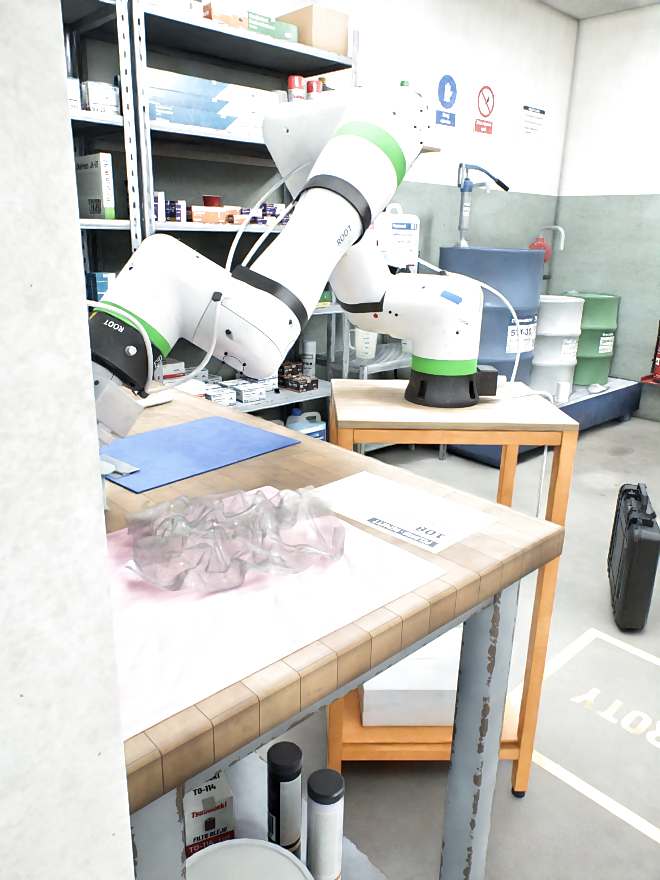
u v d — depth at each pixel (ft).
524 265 11.360
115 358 2.557
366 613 2.047
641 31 13.854
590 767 5.237
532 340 12.072
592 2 13.563
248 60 9.128
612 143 14.687
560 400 12.991
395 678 4.948
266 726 1.717
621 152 14.583
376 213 3.166
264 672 1.768
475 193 13.651
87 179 7.380
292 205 3.188
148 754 1.485
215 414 4.185
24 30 0.665
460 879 3.132
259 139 8.172
